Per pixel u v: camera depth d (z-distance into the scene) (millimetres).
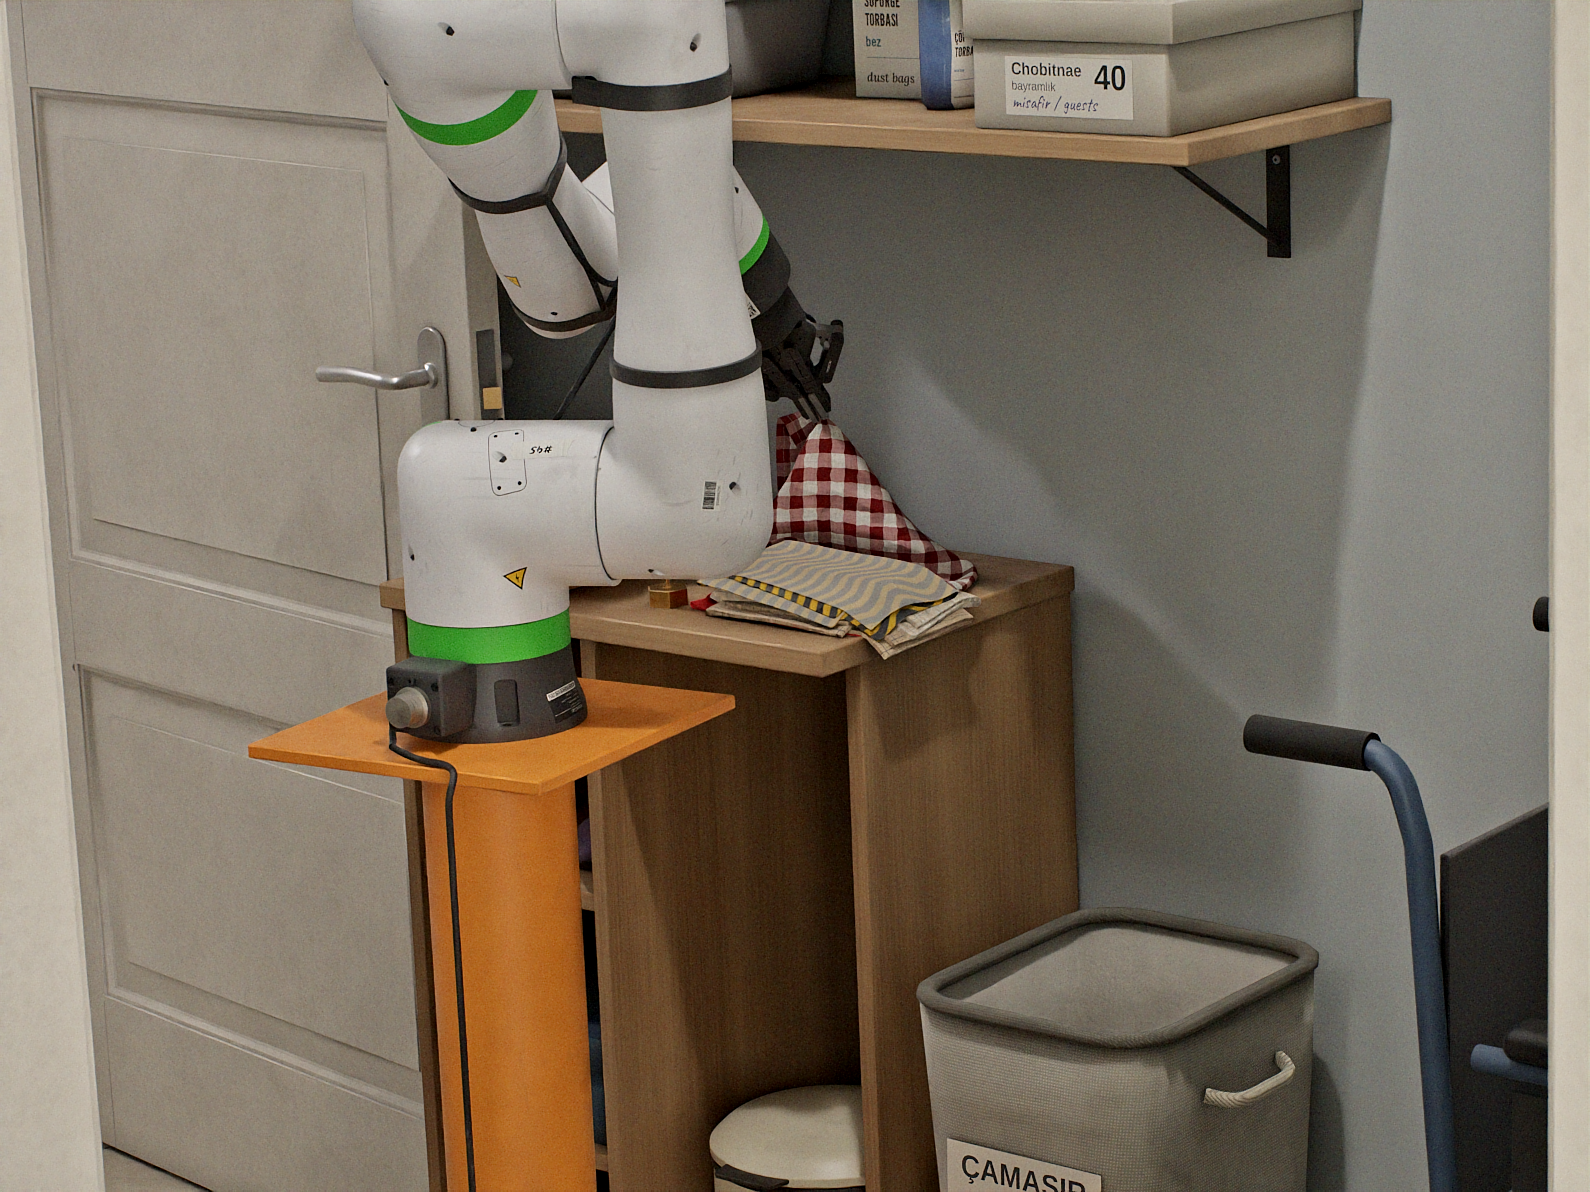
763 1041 4081
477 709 3324
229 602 4533
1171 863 3936
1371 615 3733
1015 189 3891
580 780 4196
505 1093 3409
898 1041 3786
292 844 4533
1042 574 3881
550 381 4329
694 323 3215
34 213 4691
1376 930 3800
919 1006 3805
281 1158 4665
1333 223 3674
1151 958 3894
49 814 2148
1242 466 3790
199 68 4384
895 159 3975
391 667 3307
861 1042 3767
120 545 4703
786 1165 3868
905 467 4045
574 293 3537
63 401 4730
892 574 3733
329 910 4501
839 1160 3863
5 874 2129
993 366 3950
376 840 4407
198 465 4535
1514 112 3535
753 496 3277
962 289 3955
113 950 4882
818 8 3870
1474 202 3578
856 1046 4204
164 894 4758
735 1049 4047
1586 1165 1408
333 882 4485
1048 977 3863
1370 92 3622
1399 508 3691
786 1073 4116
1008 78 3477
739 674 3985
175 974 4772
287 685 4476
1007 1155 3653
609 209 3562
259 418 4427
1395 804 3040
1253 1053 3678
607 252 3546
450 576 3307
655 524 3266
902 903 3766
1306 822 3826
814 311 4079
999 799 3869
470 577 3304
